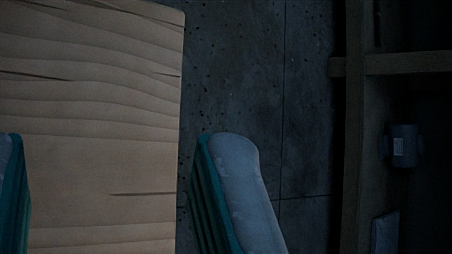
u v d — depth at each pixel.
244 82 1.763
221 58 1.670
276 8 1.916
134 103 0.281
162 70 0.297
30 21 0.229
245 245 0.093
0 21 0.216
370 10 2.169
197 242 0.116
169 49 0.302
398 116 2.405
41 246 0.233
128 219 0.277
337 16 2.299
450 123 2.431
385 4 2.313
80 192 0.253
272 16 1.895
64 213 0.245
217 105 1.655
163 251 0.297
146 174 0.288
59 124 0.243
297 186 2.022
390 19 2.355
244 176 0.107
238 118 1.737
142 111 0.286
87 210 0.256
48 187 0.238
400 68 2.000
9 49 0.221
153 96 0.292
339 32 2.310
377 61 2.067
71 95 0.249
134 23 0.280
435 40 2.501
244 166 0.109
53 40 0.240
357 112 2.109
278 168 1.919
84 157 0.255
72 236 0.248
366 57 2.100
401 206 2.454
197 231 0.118
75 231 0.250
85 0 0.254
